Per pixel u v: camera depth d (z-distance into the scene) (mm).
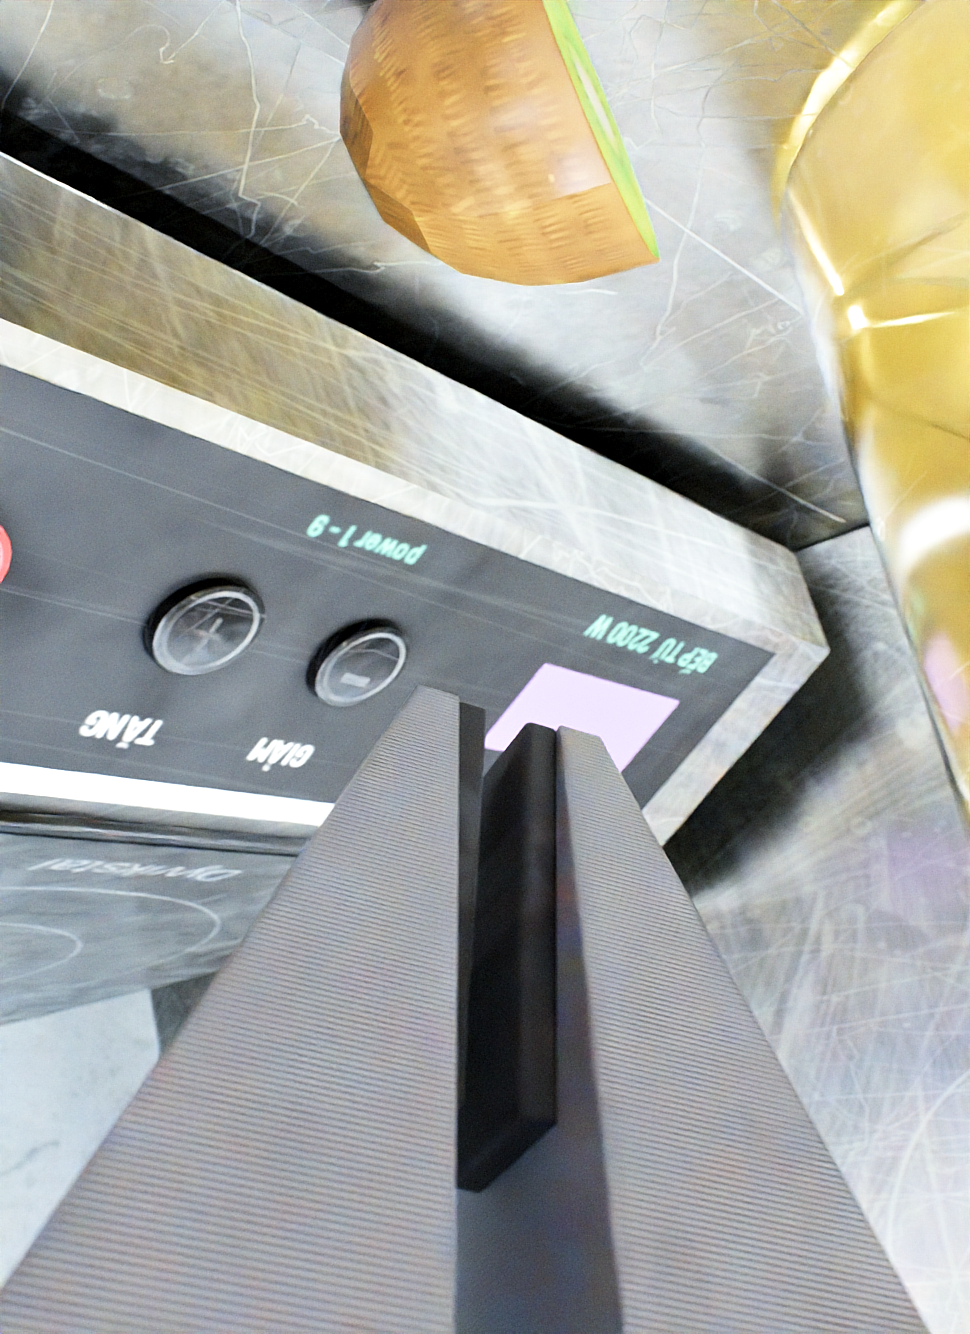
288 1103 59
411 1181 58
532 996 74
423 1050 65
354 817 77
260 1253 53
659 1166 64
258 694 289
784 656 413
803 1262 62
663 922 79
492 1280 68
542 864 83
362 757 322
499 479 308
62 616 246
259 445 249
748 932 455
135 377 226
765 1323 59
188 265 250
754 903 456
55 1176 660
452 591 305
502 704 342
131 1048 723
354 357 281
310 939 68
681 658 378
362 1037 64
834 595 464
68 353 216
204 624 263
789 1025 442
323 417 263
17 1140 654
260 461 251
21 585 237
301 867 72
